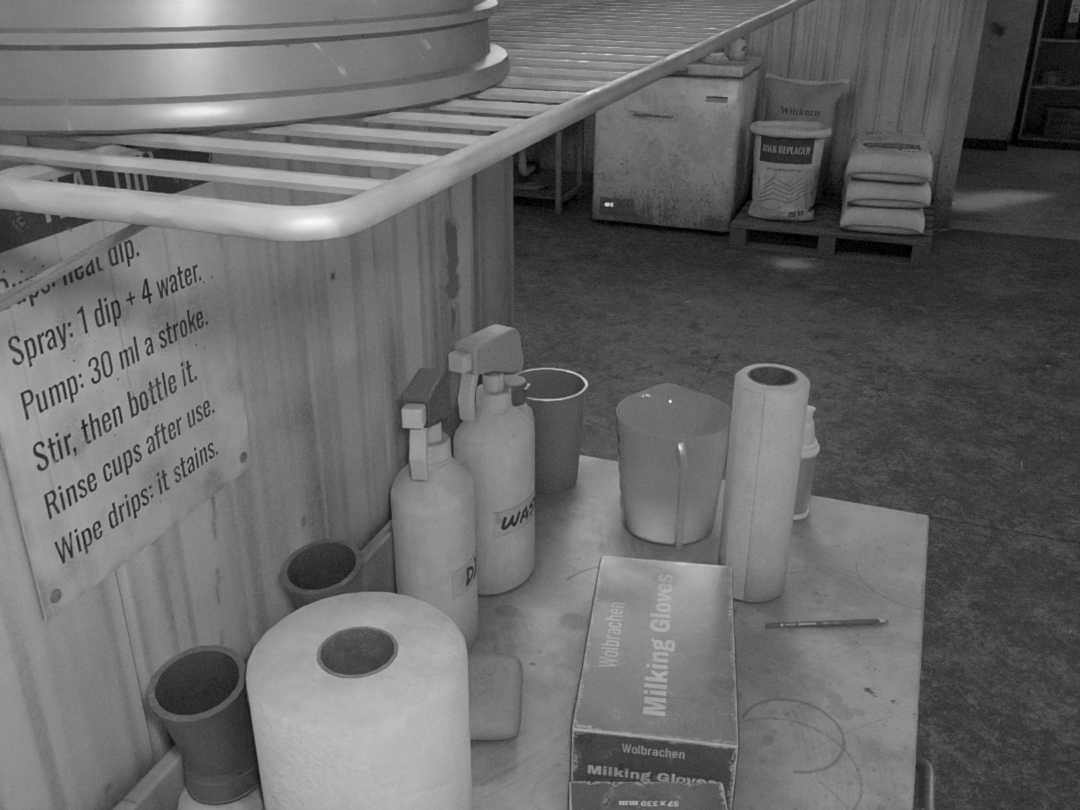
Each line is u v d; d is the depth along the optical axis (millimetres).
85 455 626
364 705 544
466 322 1155
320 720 534
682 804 683
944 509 2892
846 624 981
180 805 669
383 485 1019
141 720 720
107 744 690
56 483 607
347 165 865
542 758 824
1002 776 1985
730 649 831
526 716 868
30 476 587
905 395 3592
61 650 636
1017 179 6659
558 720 863
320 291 855
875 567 1071
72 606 639
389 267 963
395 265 974
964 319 4287
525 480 990
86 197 235
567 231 5486
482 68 368
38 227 566
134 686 707
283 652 584
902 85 5373
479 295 1165
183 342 696
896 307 4418
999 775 1987
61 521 615
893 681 910
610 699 777
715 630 853
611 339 4063
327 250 856
